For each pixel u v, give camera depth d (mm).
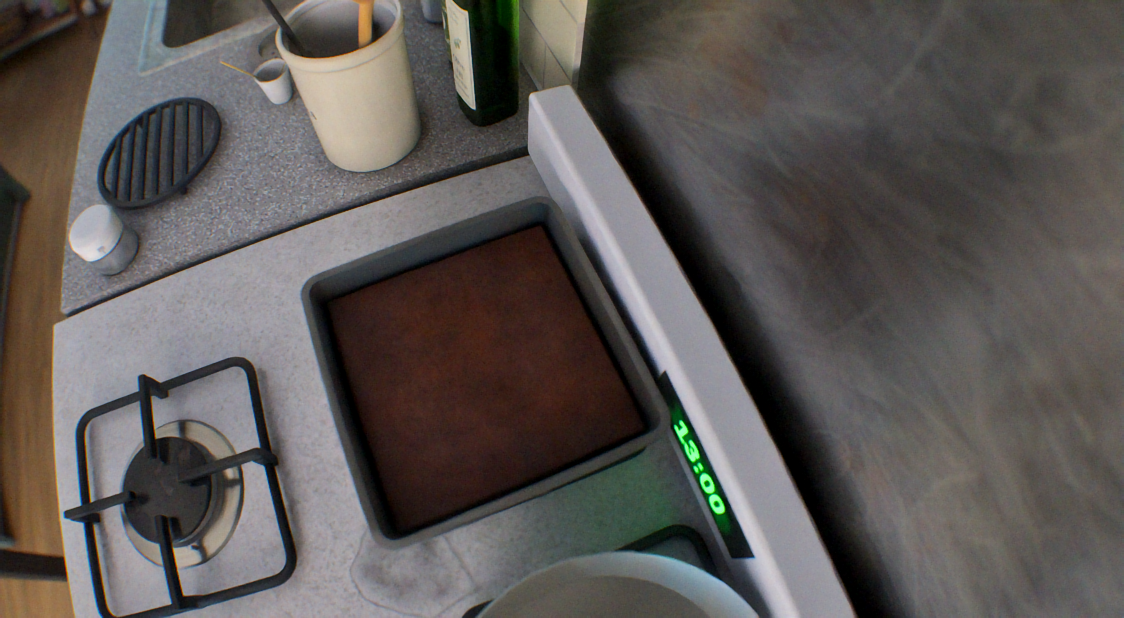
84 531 384
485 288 451
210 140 593
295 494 434
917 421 247
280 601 393
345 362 417
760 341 378
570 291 453
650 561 350
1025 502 186
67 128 1798
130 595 379
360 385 410
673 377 386
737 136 323
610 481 454
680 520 441
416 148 592
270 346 491
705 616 365
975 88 162
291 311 508
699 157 374
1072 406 157
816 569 319
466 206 568
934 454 239
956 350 211
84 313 494
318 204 555
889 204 226
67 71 1968
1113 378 137
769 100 281
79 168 573
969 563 225
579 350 431
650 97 409
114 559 390
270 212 549
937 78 177
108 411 438
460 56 528
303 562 409
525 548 427
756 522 333
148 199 531
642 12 370
